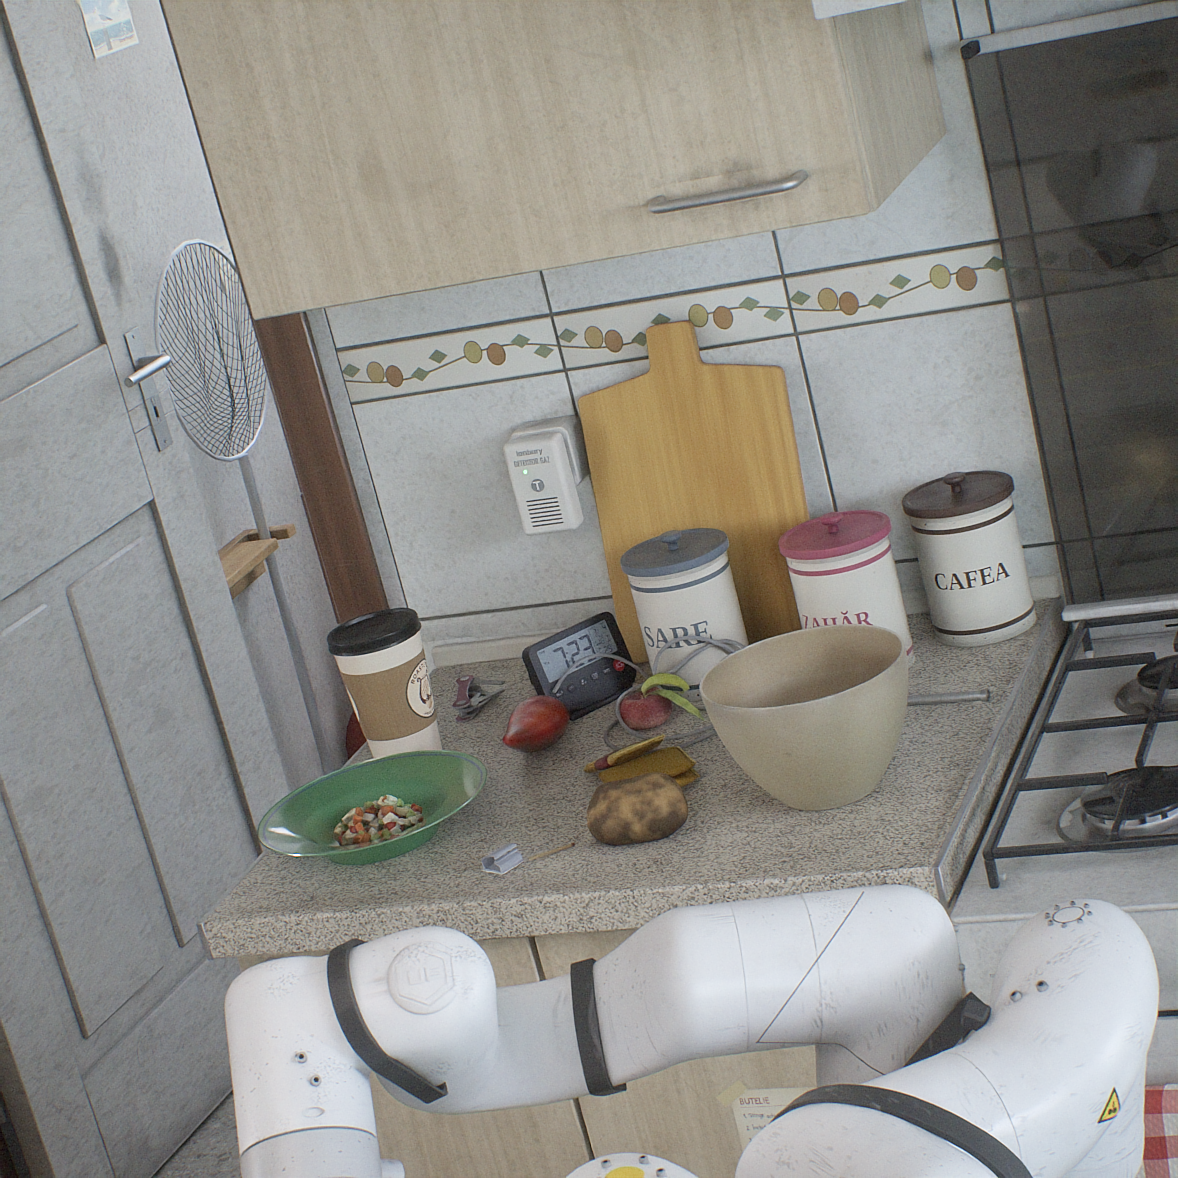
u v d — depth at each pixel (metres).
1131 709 2.446
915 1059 1.507
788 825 2.327
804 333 2.688
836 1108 1.332
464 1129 2.482
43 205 3.824
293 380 2.875
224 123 2.449
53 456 3.779
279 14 2.392
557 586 2.882
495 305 2.783
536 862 2.384
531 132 2.357
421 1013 1.463
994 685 2.512
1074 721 2.372
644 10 2.283
